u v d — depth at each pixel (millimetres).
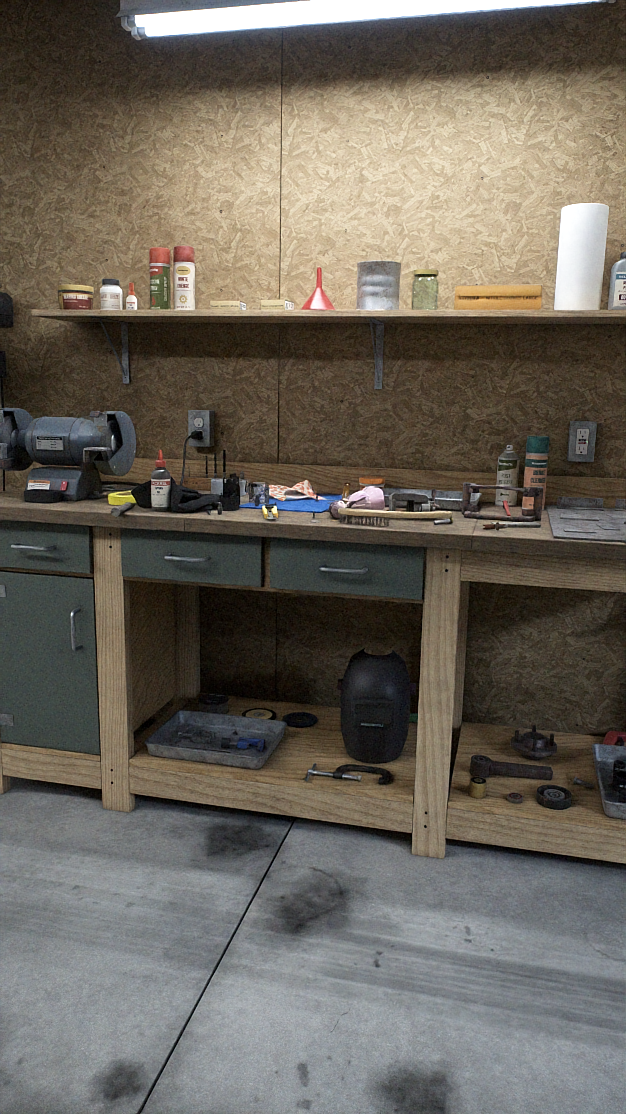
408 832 2197
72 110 2633
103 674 2319
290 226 2546
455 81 2360
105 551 2242
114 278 2710
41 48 2617
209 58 2504
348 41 2404
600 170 2318
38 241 2746
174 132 2572
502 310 2228
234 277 2617
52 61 2617
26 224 2744
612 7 2234
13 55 2642
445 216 2437
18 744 2438
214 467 2674
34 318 2803
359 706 2307
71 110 2634
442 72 2363
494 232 2414
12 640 2367
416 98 2392
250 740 2448
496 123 2356
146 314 2462
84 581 2275
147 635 2605
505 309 2277
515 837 2129
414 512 2008
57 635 2329
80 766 2398
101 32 2564
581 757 2436
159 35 2199
